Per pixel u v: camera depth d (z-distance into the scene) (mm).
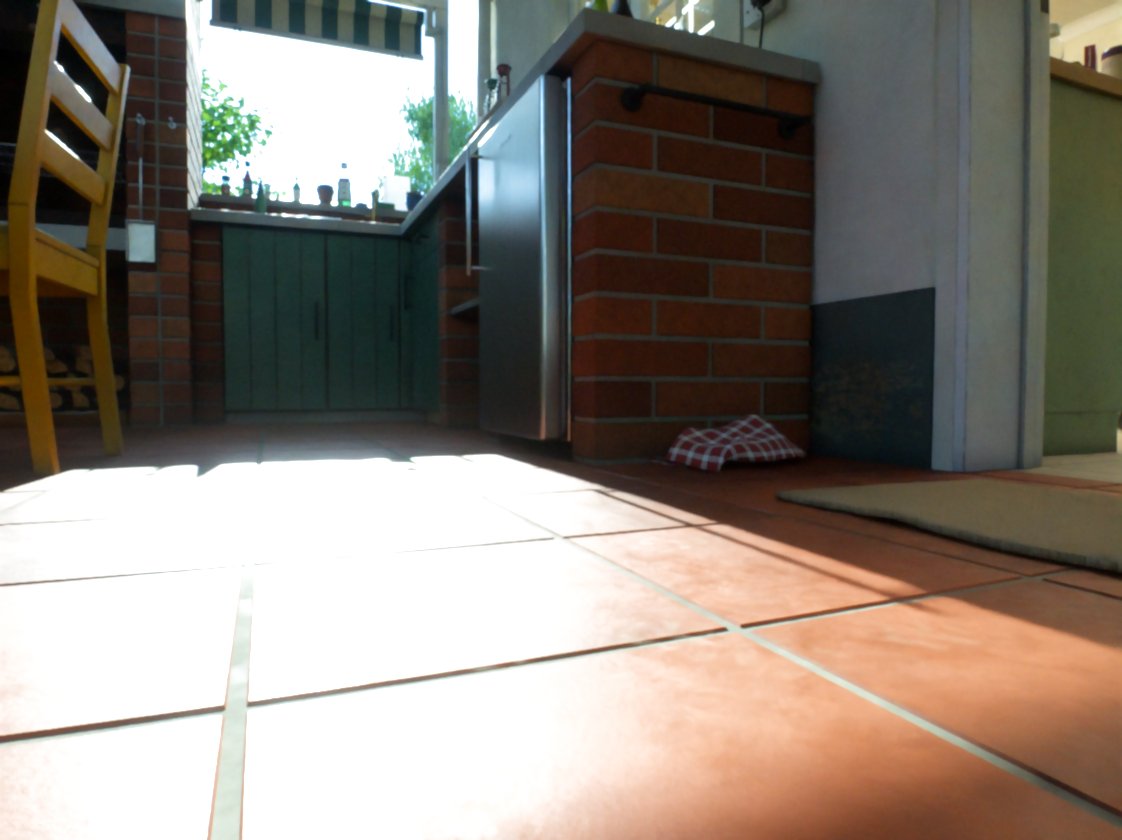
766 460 1333
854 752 298
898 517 789
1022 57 1299
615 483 1149
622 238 1414
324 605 503
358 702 347
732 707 342
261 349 2999
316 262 3071
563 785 274
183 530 763
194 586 547
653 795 267
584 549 688
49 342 3090
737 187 1518
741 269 1531
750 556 650
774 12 1698
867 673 381
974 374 1279
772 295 1567
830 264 1576
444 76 3743
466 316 2572
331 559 646
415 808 259
